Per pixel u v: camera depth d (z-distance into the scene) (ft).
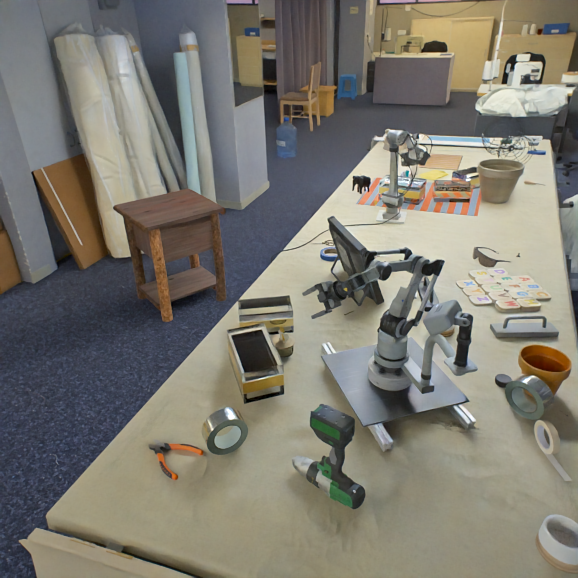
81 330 11.831
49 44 13.570
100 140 13.840
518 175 10.332
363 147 24.606
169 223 11.150
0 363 10.915
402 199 9.870
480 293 7.568
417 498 4.679
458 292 7.672
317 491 4.742
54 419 9.492
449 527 4.455
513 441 5.241
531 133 20.450
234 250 15.238
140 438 5.329
